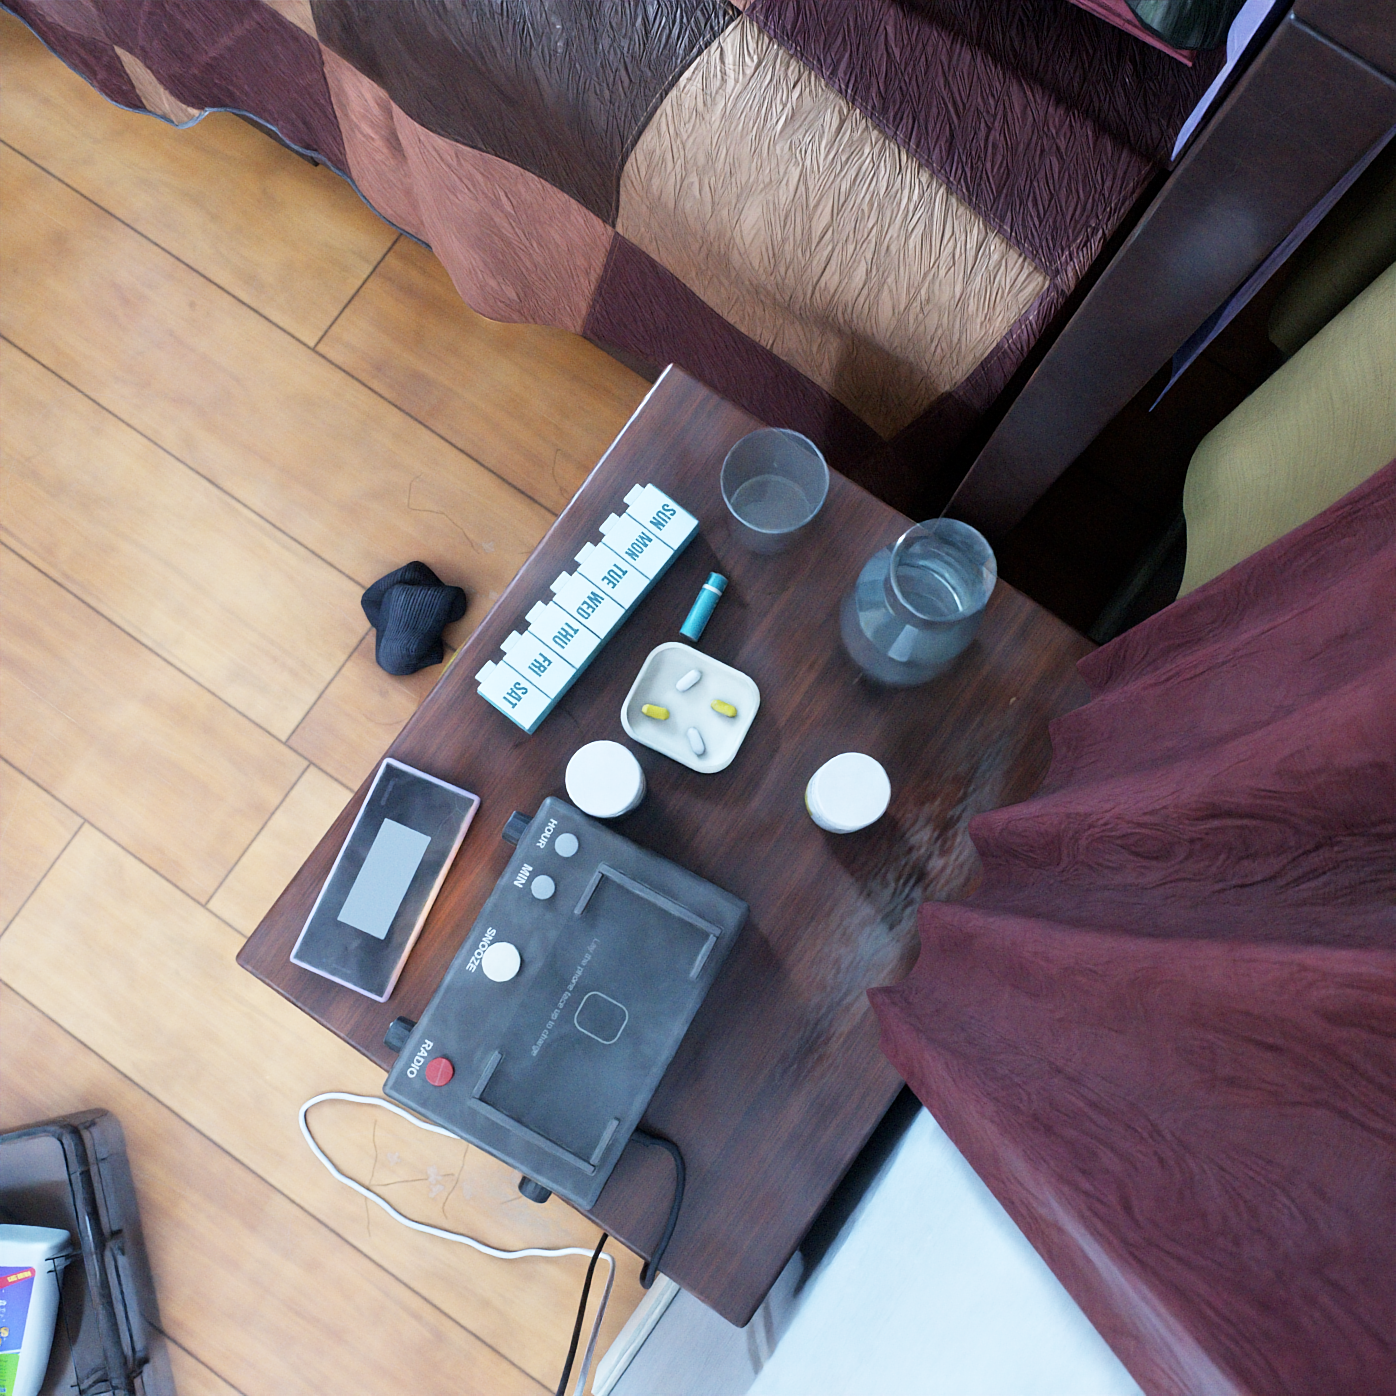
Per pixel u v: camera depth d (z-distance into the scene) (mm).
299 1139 1425
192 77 1332
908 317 971
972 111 944
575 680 921
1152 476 1519
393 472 1522
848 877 904
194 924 1456
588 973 826
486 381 1536
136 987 1447
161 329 1546
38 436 1529
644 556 907
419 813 901
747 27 958
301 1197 1417
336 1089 1432
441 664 1493
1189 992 328
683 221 1016
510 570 1507
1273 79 439
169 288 1553
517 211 1195
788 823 909
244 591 1504
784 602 930
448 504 1517
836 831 880
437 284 1552
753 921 901
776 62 954
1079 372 688
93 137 1579
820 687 922
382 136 1195
